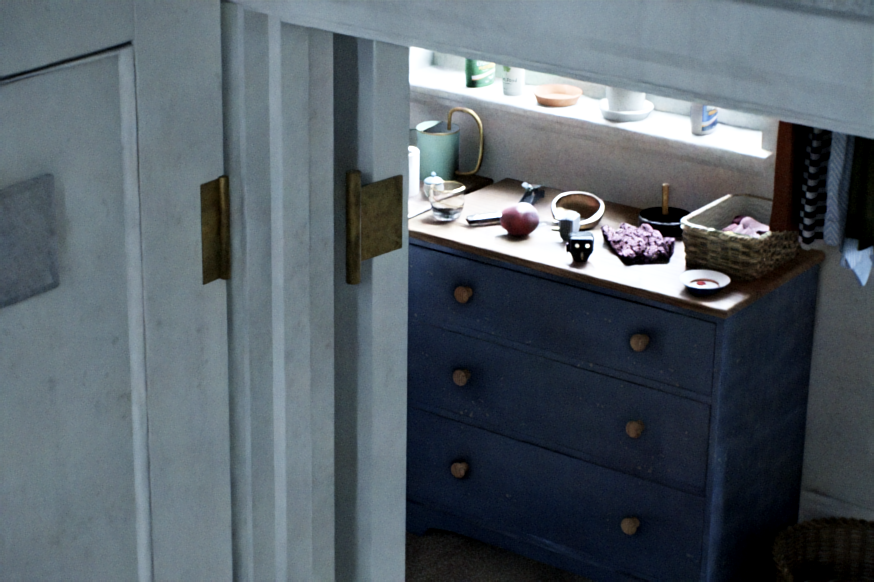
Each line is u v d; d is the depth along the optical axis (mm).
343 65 1668
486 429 4951
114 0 1398
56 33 1362
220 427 1586
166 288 1502
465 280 4857
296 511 1669
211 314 1549
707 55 1273
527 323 4785
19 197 1368
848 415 4897
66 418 1460
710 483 4610
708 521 4641
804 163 4254
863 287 4782
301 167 1579
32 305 1409
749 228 4728
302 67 1554
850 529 4895
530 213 4826
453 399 4977
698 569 4693
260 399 1620
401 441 1780
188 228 1507
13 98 1355
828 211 4187
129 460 1523
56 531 1477
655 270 4660
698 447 4602
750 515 4798
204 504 1591
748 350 4601
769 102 1266
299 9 1461
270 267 1594
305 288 1615
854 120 1236
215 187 1519
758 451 4758
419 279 4937
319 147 1611
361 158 1679
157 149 1463
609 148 5083
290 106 1552
